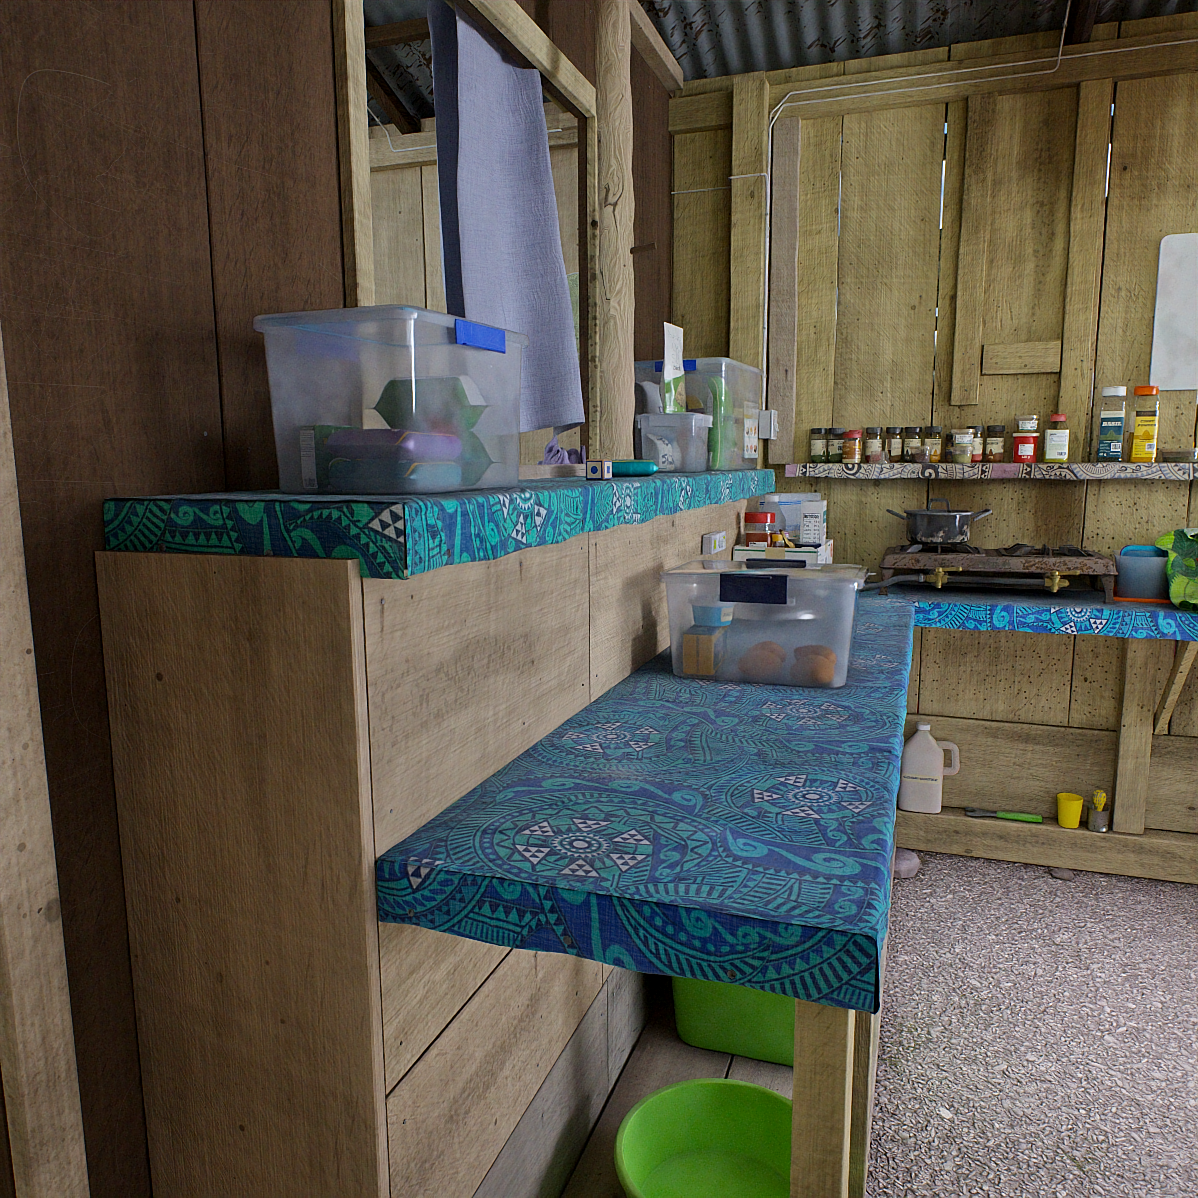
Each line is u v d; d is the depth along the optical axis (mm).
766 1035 1793
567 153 3100
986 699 2921
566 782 1154
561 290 2017
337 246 1350
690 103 2896
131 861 1022
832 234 2867
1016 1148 1685
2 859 867
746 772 1188
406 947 1003
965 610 2518
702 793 1113
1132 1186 1598
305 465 1093
